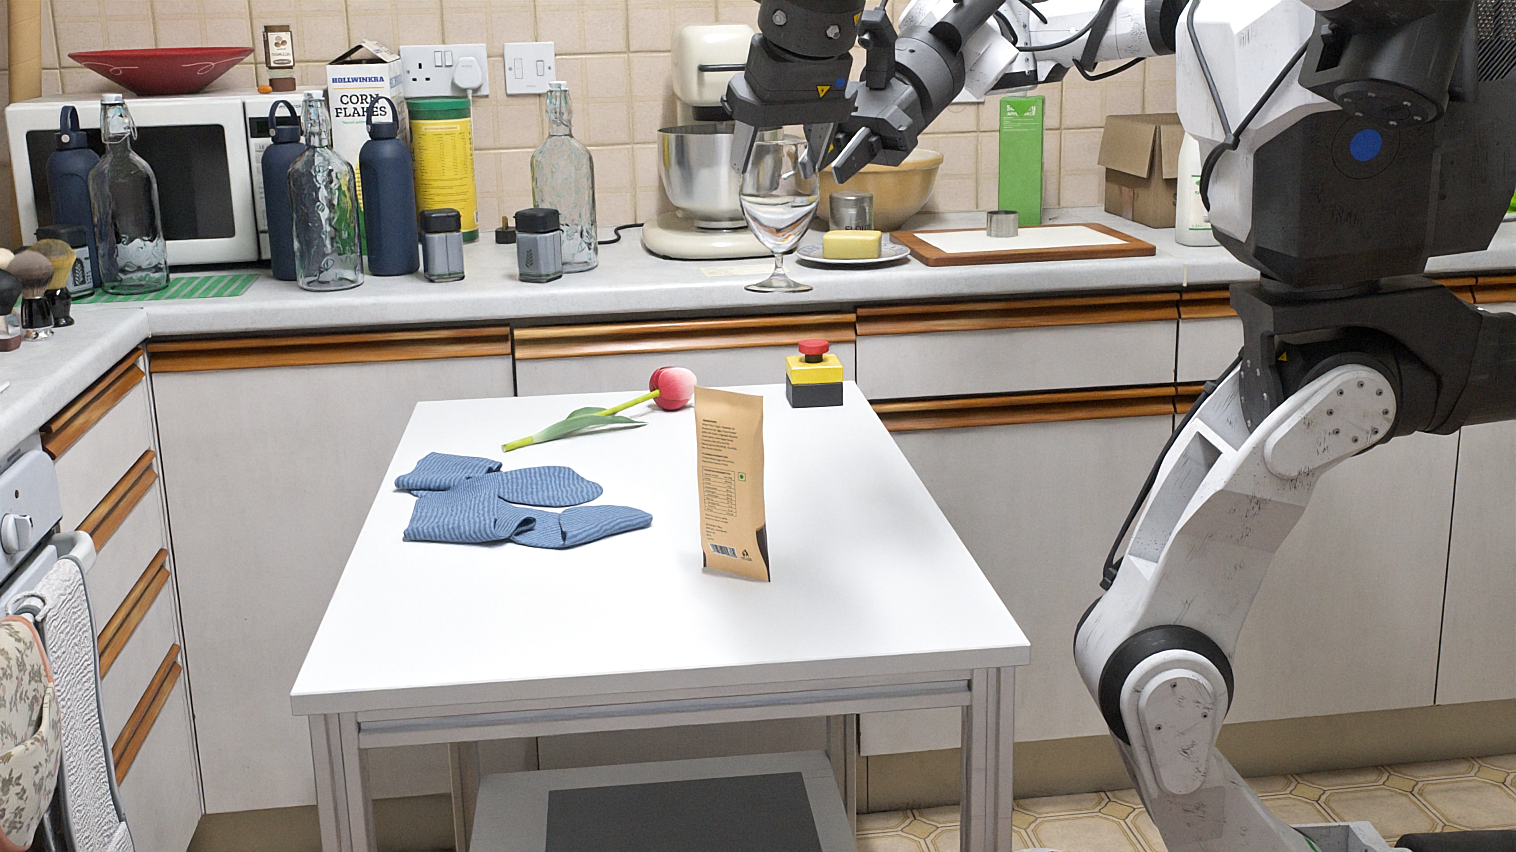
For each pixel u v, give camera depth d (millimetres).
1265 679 2501
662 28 2660
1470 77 1399
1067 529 2385
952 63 1545
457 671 1244
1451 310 1529
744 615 1343
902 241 2414
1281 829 1723
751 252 2357
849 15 1293
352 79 2410
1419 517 2467
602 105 2678
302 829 2399
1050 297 2294
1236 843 1682
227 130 2307
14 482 1584
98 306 2111
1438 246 1496
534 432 1921
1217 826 1665
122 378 2033
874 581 1413
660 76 2680
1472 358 1543
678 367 2012
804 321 2236
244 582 2223
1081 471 2365
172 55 2284
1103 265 2273
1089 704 2466
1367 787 2581
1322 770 2635
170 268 2402
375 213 2264
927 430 2313
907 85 1509
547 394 2201
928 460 2325
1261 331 1561
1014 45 1770
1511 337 1566
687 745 2374
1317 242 1466
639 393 2097
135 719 1979
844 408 1999
